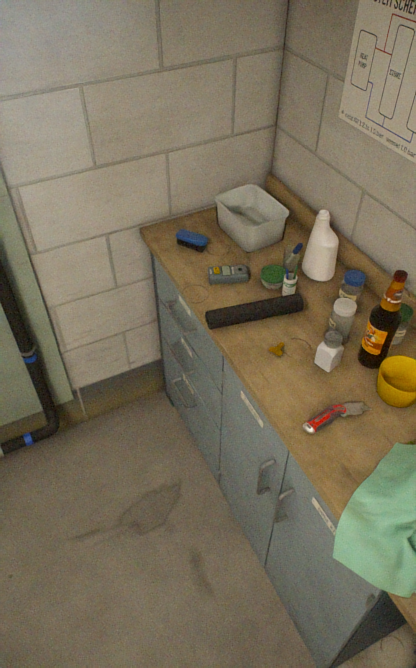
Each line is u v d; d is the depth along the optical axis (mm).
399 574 898
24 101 1280
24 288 1612
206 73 1440
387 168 1275
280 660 1609
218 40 1395
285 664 1601
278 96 1591
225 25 1377
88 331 1881
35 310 1687
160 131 1491
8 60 1208
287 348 1296
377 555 937
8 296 1516
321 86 1400
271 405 1174
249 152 1678
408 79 1131
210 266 1529
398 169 1244
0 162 1350
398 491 993
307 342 1309
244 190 1653
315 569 1242
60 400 2032
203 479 2029
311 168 1558
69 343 1879
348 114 1335
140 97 1401
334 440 1109
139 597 1737
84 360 1972
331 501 1015
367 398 1186
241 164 1695
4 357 1761
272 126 1656
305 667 1596
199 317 1399
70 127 1371
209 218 1704
